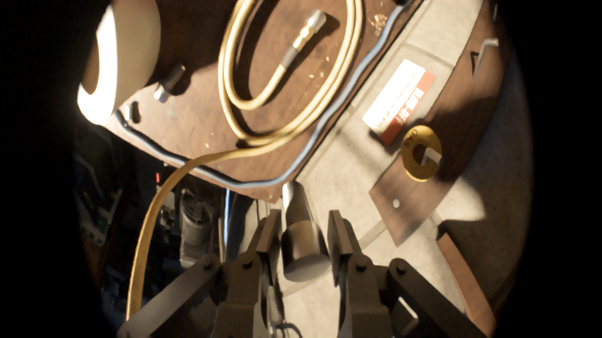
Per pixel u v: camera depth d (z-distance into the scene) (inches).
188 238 15.40
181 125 7.91
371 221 8.48
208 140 9.52
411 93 7.82
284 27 7.05
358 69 9.71
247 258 1.99
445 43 5.51
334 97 11.06
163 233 60.11
